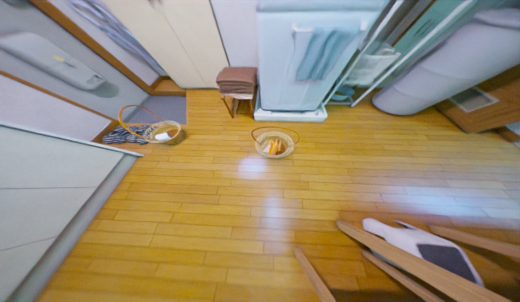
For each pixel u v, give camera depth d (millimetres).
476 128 987
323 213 728
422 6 746
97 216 741
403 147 976
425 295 378
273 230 686
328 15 488
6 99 673
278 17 500
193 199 786
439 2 1152
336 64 683
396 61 1522
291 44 594
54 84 879
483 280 565
